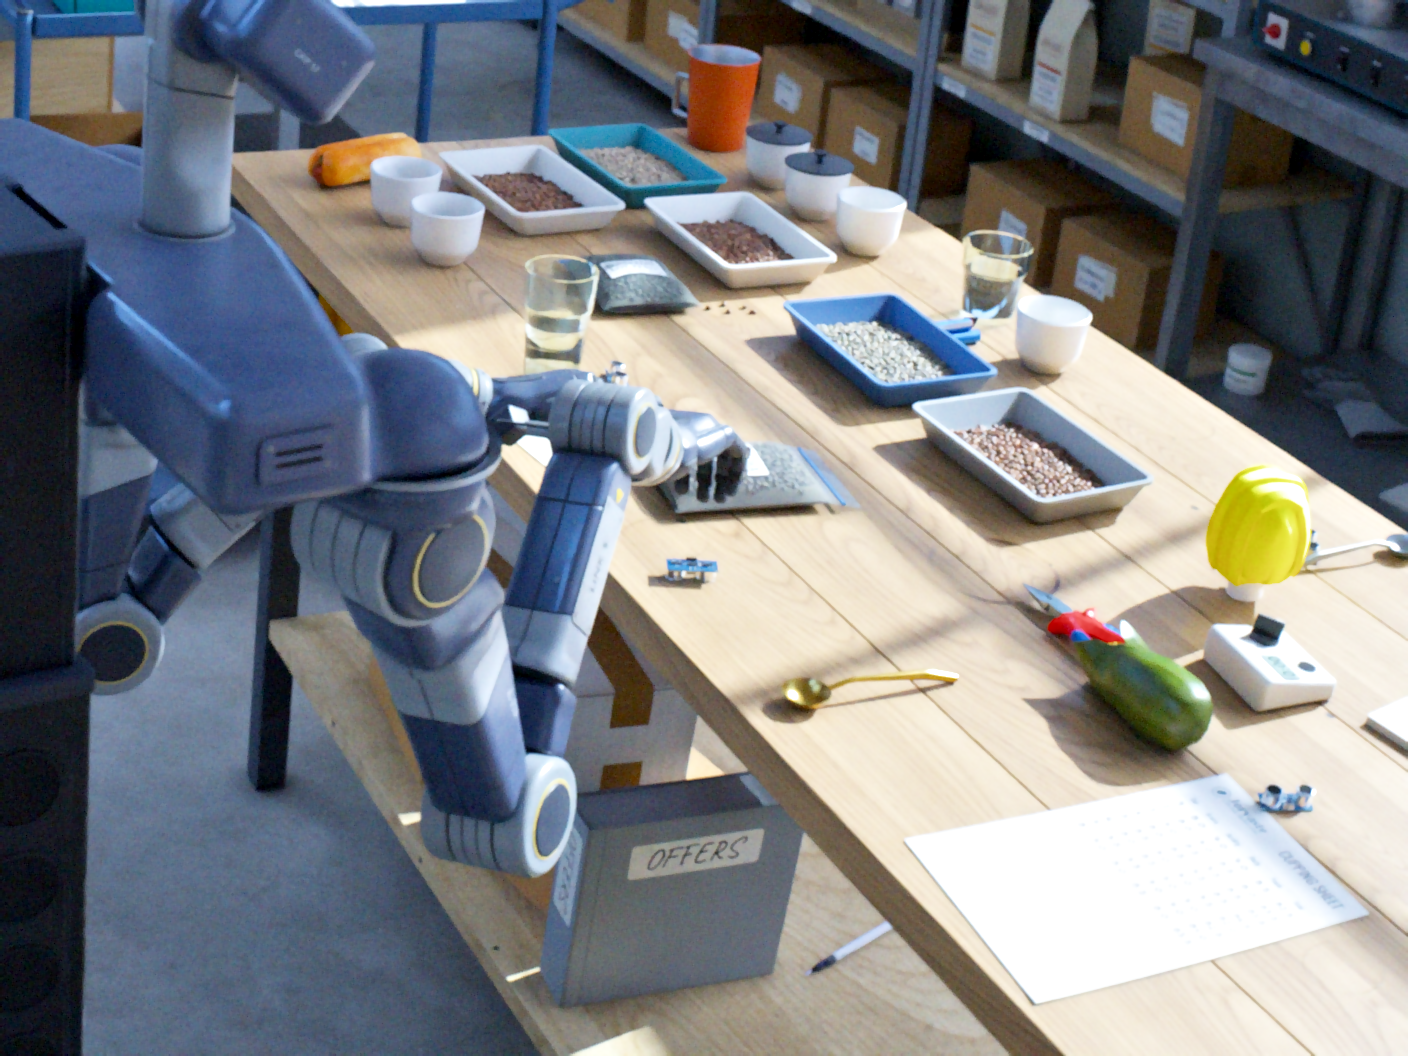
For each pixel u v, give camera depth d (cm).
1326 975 137.3
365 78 657.3
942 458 220.0
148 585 187.8
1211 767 164.5
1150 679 168.5
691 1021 227.0
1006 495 209.9
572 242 275.0
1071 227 465.2
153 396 138.9
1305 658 176.3
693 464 181.4
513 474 215.7
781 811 228.1
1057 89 458.1
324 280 264.8
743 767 276.3
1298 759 164.9
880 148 533.6
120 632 186.2
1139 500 210.9
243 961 278.7
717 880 228.9
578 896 225.3
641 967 230.2
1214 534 189.9
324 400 134.4
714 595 192.9
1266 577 186.8
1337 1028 131.4
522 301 256.4
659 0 636.0
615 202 279.5
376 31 705.1
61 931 160.2
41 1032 162.0
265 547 308.8
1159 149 434.1
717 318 253.7
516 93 650.7
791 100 574.5
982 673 179.9
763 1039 223.7
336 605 370.9
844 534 204.2
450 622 146.9
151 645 187.7
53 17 341.9
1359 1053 128.5
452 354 241.4
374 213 281.6
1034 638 185.4
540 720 162.2
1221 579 194.9
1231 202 413.4
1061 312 244.3
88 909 287.8
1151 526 205.5
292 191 287.8
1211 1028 132.9
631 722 240.2
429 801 160.2
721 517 207.2
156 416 138.8
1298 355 445.6
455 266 265.9
